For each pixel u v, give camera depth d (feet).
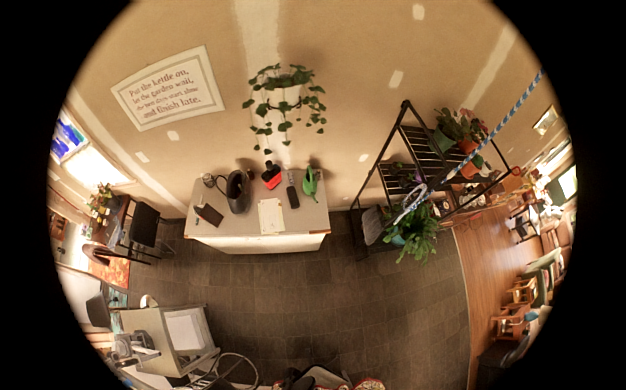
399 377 3.668
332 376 2.849
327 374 2.875
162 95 1.820
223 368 3.702
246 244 4.193
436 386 3.157
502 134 2.977
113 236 3.202
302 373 2.974
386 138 3.367
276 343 4.391
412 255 5.903
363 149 3.656
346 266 5.711
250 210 3.546
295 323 4.761
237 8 1.128
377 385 2.892
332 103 2.575
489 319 4.243
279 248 4.876
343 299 5.185
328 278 5.507
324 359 4.181
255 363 3.966
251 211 3.537
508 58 1.177
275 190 3.787
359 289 5.346
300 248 5.101
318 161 3.924
